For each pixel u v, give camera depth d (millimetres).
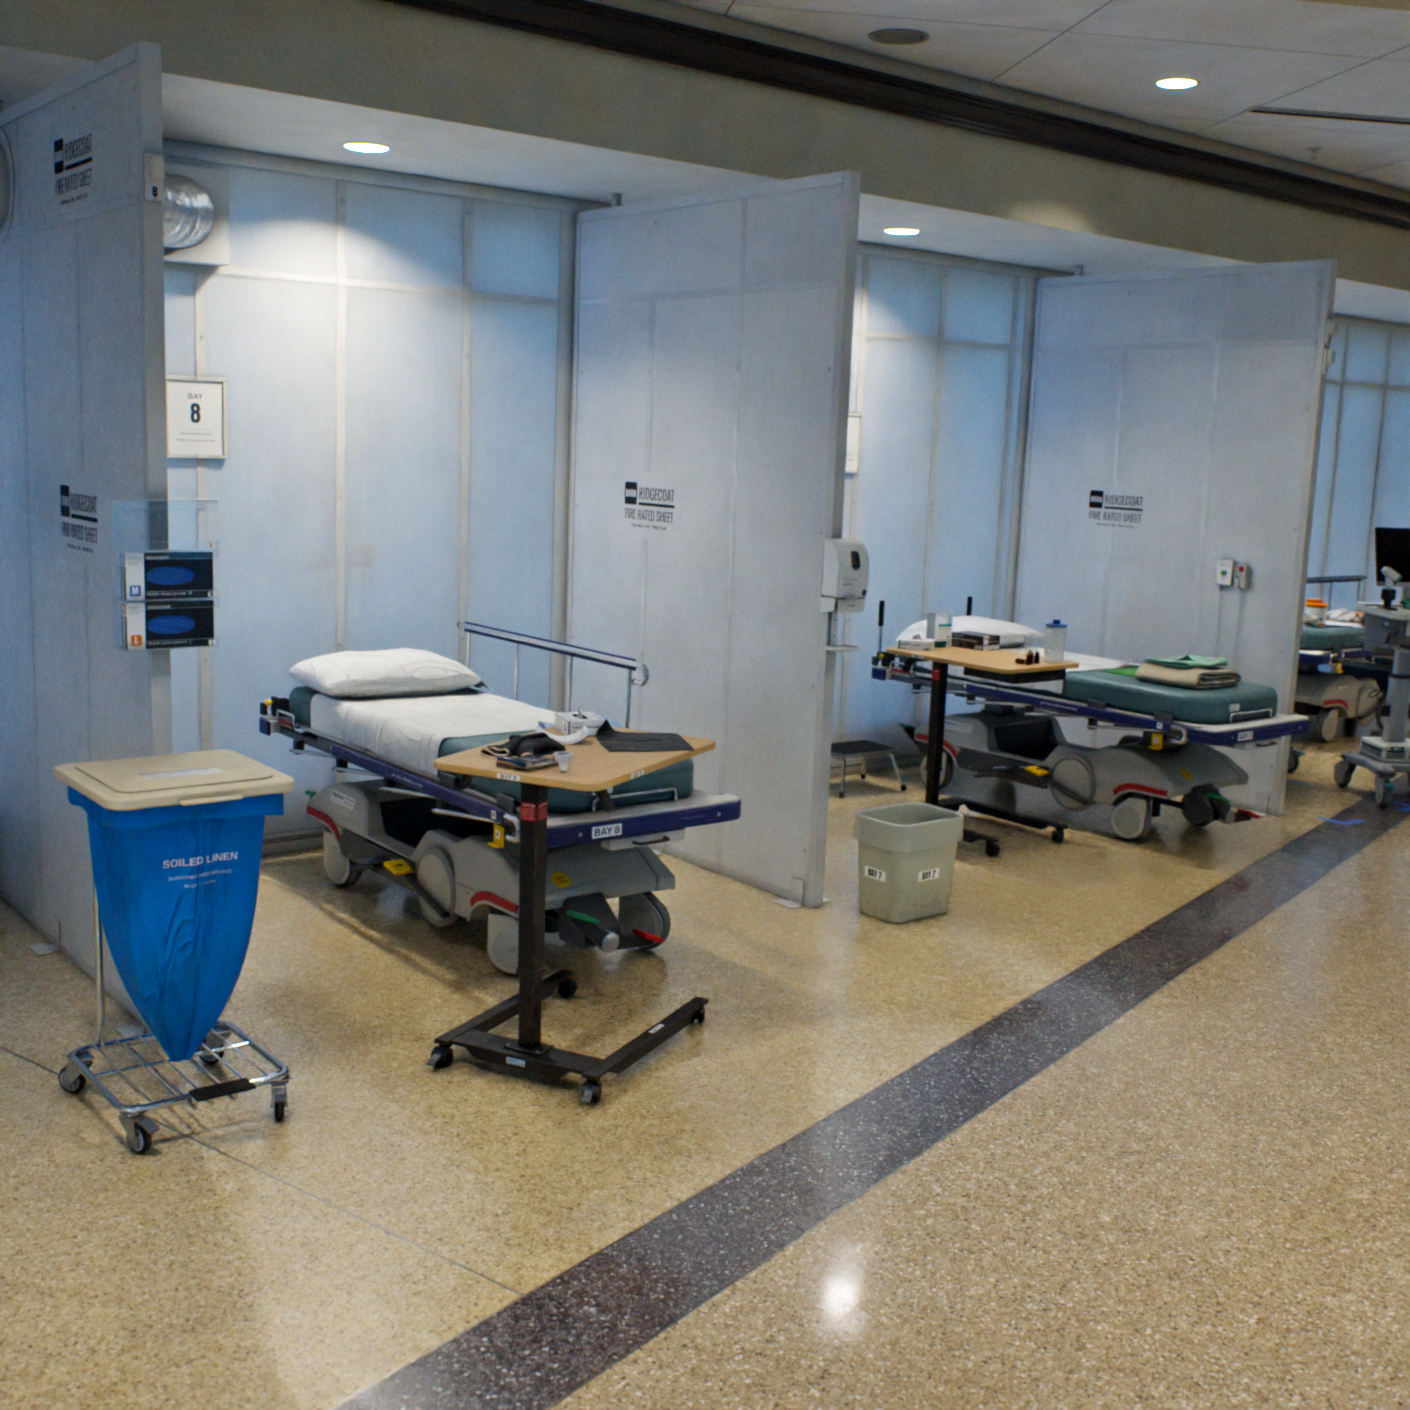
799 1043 4726
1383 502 11657
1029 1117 4259
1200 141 7844
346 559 6592
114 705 4664
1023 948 5712
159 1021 3984
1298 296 7694
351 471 6544
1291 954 5757
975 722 8069
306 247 6275
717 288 6282
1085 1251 3551
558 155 5920
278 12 4925
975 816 7747
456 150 5893
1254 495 7968
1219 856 7144
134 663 4494
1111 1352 3151
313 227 6280
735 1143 4035
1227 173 7968
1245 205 8174
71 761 5046
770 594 6173
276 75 4953
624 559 6921
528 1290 3302
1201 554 8233
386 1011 4855
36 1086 4207
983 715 8187
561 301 7036
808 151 6324
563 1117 4150
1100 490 8708
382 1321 3164
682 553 6594
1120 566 8641
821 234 5796
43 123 4796
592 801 4919
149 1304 3189
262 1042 4572
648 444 6718
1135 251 8033
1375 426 11426
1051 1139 4127
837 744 8240
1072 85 6845
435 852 5414
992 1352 3137
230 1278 3300
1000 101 6849
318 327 6358
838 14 5865
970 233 7617
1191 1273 3470
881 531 8494
